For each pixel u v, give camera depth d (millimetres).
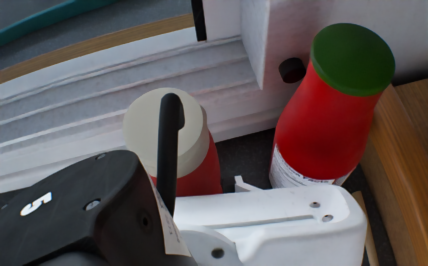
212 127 363
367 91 188
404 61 368
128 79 341
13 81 342
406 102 361
